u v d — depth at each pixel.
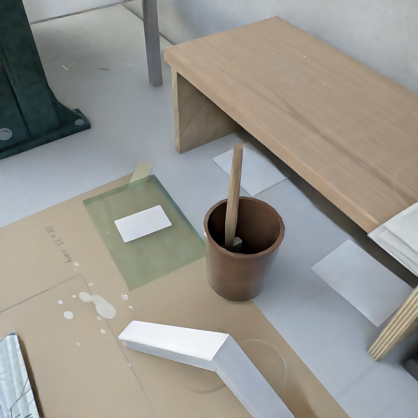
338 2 0.514
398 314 0.374
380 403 0.407
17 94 0.601
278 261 0.519
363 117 0.432
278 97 0.456
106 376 0.421
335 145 0.401
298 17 0.580
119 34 0.929
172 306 0.475
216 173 0.626
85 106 0.740
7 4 0.517
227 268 0.425
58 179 0.613
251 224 0.480
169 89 0.780
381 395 0.412
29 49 0.566
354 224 0.561
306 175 0.387
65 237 0.540
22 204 0.579
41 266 0.509
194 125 0.630
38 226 0.552
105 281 0.496
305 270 0.510
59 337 0.448
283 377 0.422
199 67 0.497
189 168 0.633
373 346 0.427
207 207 0.579
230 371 0.288
